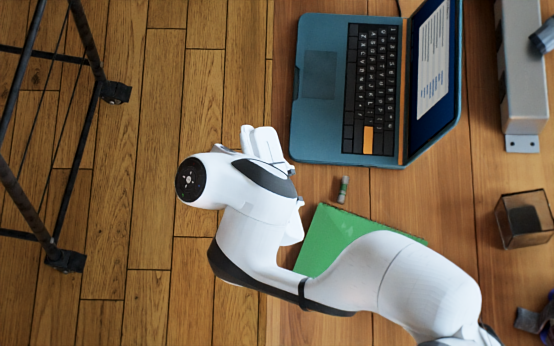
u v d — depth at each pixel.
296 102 2.113
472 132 2.090
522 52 2.068
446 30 1.973
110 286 2.769
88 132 2.809
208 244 2.803
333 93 2.117
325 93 2.118
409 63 2.122
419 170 2.062
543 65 2.055
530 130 2.060
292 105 2.111
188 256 2.792
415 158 2.006
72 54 3.051
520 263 1.980
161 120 2.955
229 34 3.055
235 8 3.089
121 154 2.918
